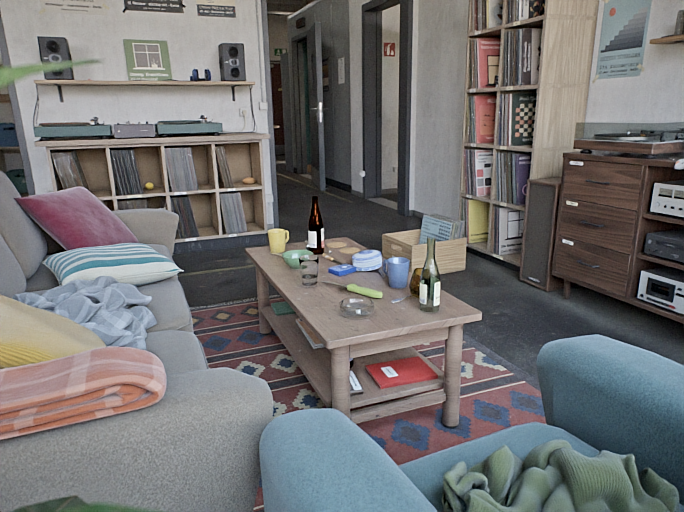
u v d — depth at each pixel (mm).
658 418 885
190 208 3929
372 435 1727
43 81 3563
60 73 3601
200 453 895
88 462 824
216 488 925
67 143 3484
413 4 4698
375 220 5059
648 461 912
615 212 2492
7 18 3659
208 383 942
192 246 4032
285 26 11814
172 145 4093
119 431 839
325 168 7529
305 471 707
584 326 2554
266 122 4476
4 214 1919
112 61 3947
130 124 3739
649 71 2753
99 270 1786
